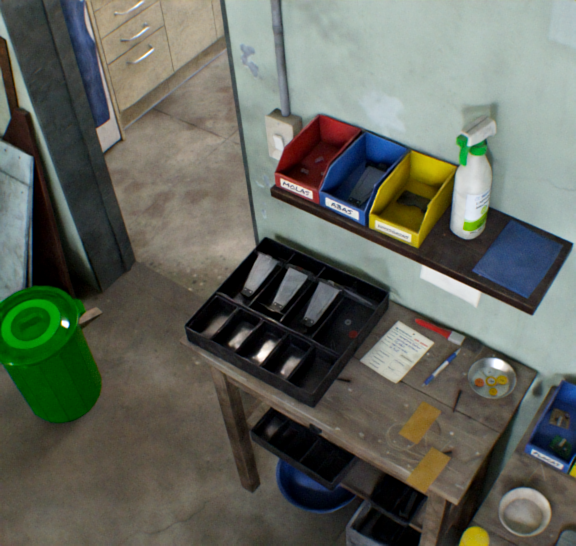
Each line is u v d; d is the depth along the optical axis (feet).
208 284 10.154
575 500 5.114
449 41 4.311
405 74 4.685
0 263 9.172
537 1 3.781
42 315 8.257
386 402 5.704
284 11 4.932
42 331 8.116
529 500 5.148
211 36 12.891
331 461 7.036
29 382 8.216
